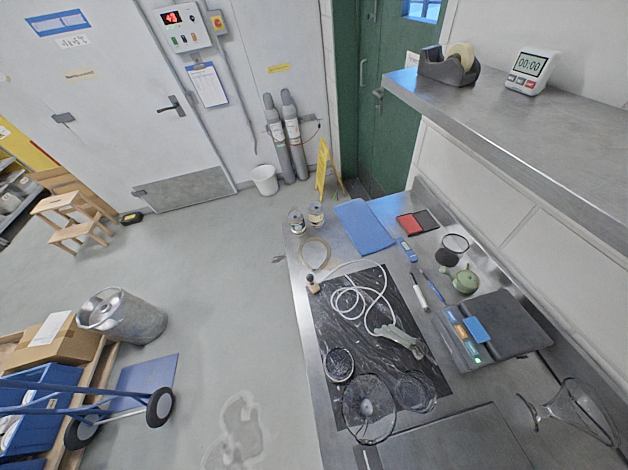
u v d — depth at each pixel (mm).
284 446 1212
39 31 1448
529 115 403
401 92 576
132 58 1636
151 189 2408
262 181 2418
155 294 1946
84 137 1923
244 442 1244
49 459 1199
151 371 1540
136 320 1516
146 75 1722
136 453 1277
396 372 612
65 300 2033
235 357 1531
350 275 819
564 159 318
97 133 1923
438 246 850
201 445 1260
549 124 377
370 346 661
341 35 1620
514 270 663
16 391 1346
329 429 556
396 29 1211
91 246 2456
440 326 626
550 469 472
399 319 699
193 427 1317
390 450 497
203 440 1273
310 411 1292
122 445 1308
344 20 1563
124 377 1539
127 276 2117
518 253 635
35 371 1401
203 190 2565
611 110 379
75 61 1582
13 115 1780
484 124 404
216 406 1367
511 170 347
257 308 1738
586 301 504
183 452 1252
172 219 2572
